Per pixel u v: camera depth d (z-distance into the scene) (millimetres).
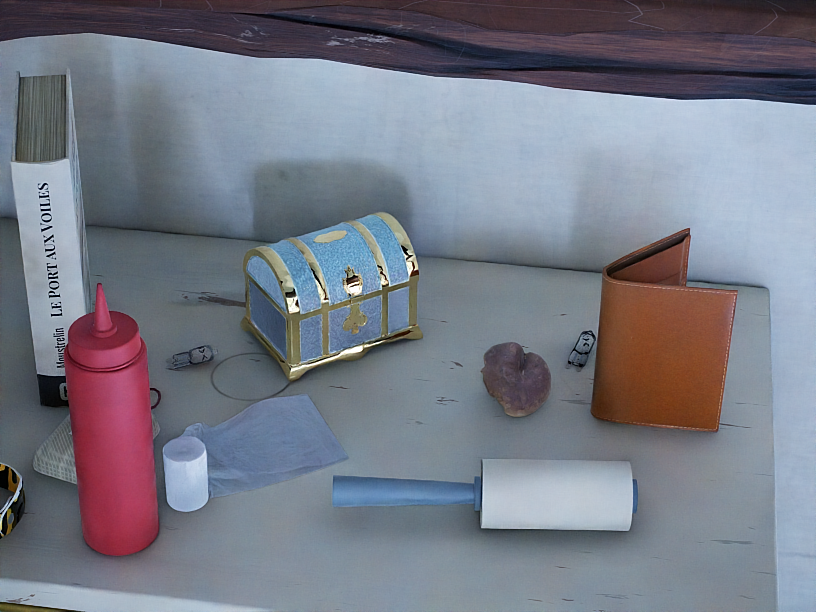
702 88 746
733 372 1432
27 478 1313
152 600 1215
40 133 1306
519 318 1489
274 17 754
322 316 1401
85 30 790
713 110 1454
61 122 1320
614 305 1319
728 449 1352
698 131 1466
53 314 1334
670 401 1358
